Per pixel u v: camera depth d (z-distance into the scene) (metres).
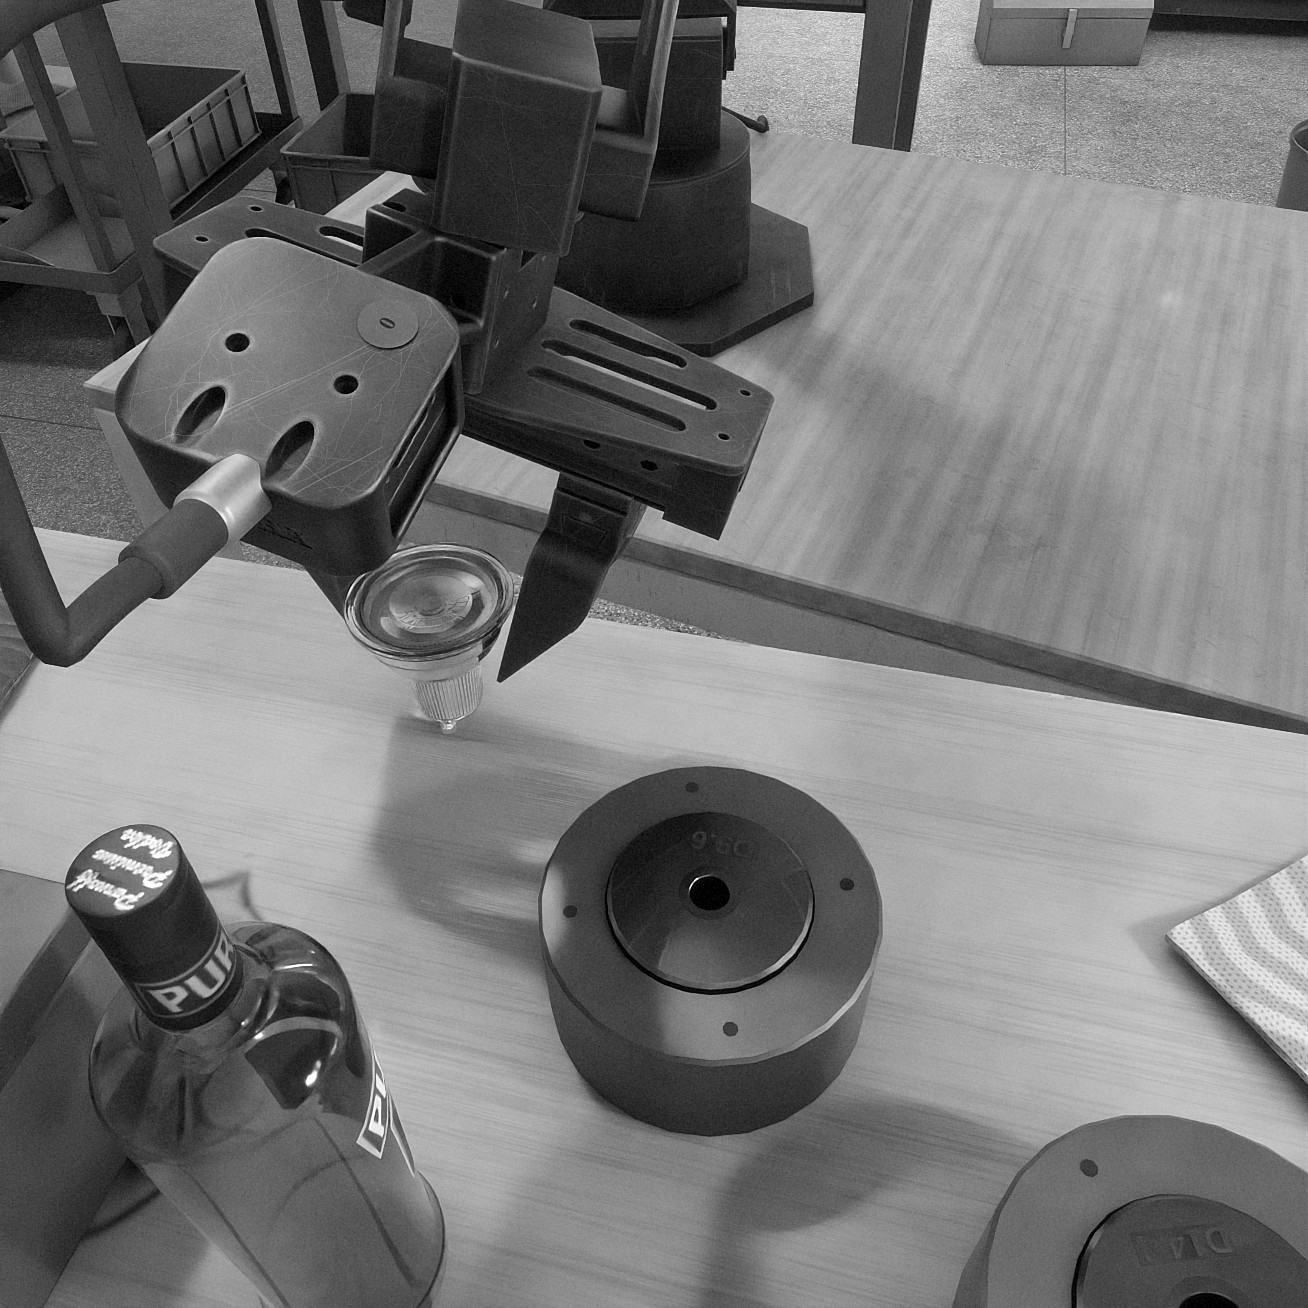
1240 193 2.568
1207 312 0.669
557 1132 0.279
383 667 0.392
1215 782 0.351
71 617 0.152
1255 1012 0.289
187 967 0.154
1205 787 0.349
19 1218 0.240
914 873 0.330
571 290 0.680
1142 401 0.606
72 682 0.390
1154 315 0.668
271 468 0.185
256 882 0.332
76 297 2.333
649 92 0.228
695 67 0.617
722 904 0.287
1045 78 3.087
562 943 0.271
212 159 2.227
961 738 0.365
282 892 0.329
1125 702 0.483
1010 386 0.619
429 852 0.338
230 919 0.323
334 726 0.374
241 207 0.294
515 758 0.363
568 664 0.391
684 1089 0.260
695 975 0.262
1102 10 3.048
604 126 0.226
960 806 0.346
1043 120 2.884
